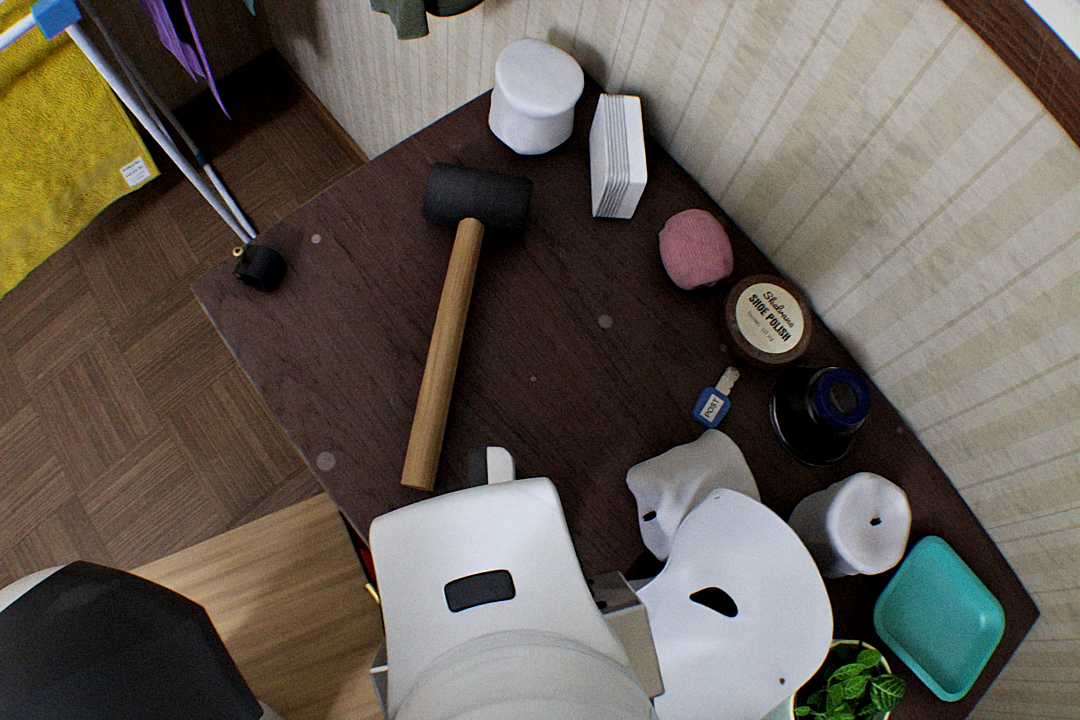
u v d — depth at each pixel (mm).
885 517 482
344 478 518
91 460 1250
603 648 218
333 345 547
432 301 566
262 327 545
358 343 549
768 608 465
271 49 1505
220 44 1382
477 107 625
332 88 1344
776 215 569
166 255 1393
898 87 388
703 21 490
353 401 536
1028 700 626
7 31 499
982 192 381
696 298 590
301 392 533
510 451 537
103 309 1343
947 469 565
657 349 573
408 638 219
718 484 473
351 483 518
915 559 538
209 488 1266
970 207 397
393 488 520
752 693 461
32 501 1208
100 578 149
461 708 177
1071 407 406
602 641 219
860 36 386
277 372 536
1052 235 351
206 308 545
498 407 546
